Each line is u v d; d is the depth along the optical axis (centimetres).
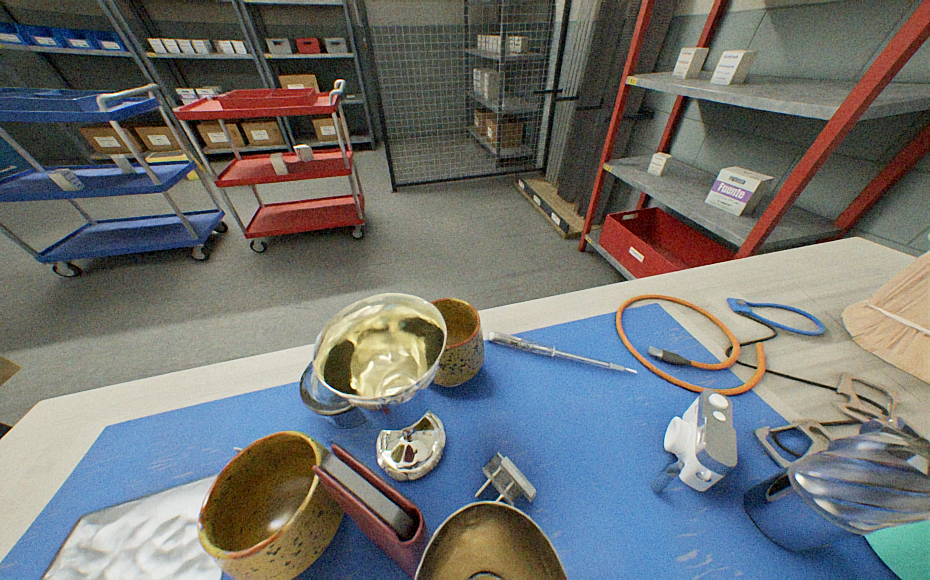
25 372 144.5
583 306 48.5
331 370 22.2
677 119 167.3
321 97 202.4
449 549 19.0
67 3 300.3
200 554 26.5
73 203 206.7
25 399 134.4
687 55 131.5
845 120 83.0
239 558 19.8
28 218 255.1
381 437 32.7
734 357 39.6
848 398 36.6
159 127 331.4
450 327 41.2
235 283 189.5
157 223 217.8
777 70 126.4
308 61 357.0
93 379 140.1
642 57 171.8
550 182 292.6
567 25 246.5
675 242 177.0
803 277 53.0
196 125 367.7
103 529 28.1
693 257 167.7
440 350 21.7
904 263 55.5
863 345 41.6
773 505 25.6
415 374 29.6
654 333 43.8
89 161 331.0
